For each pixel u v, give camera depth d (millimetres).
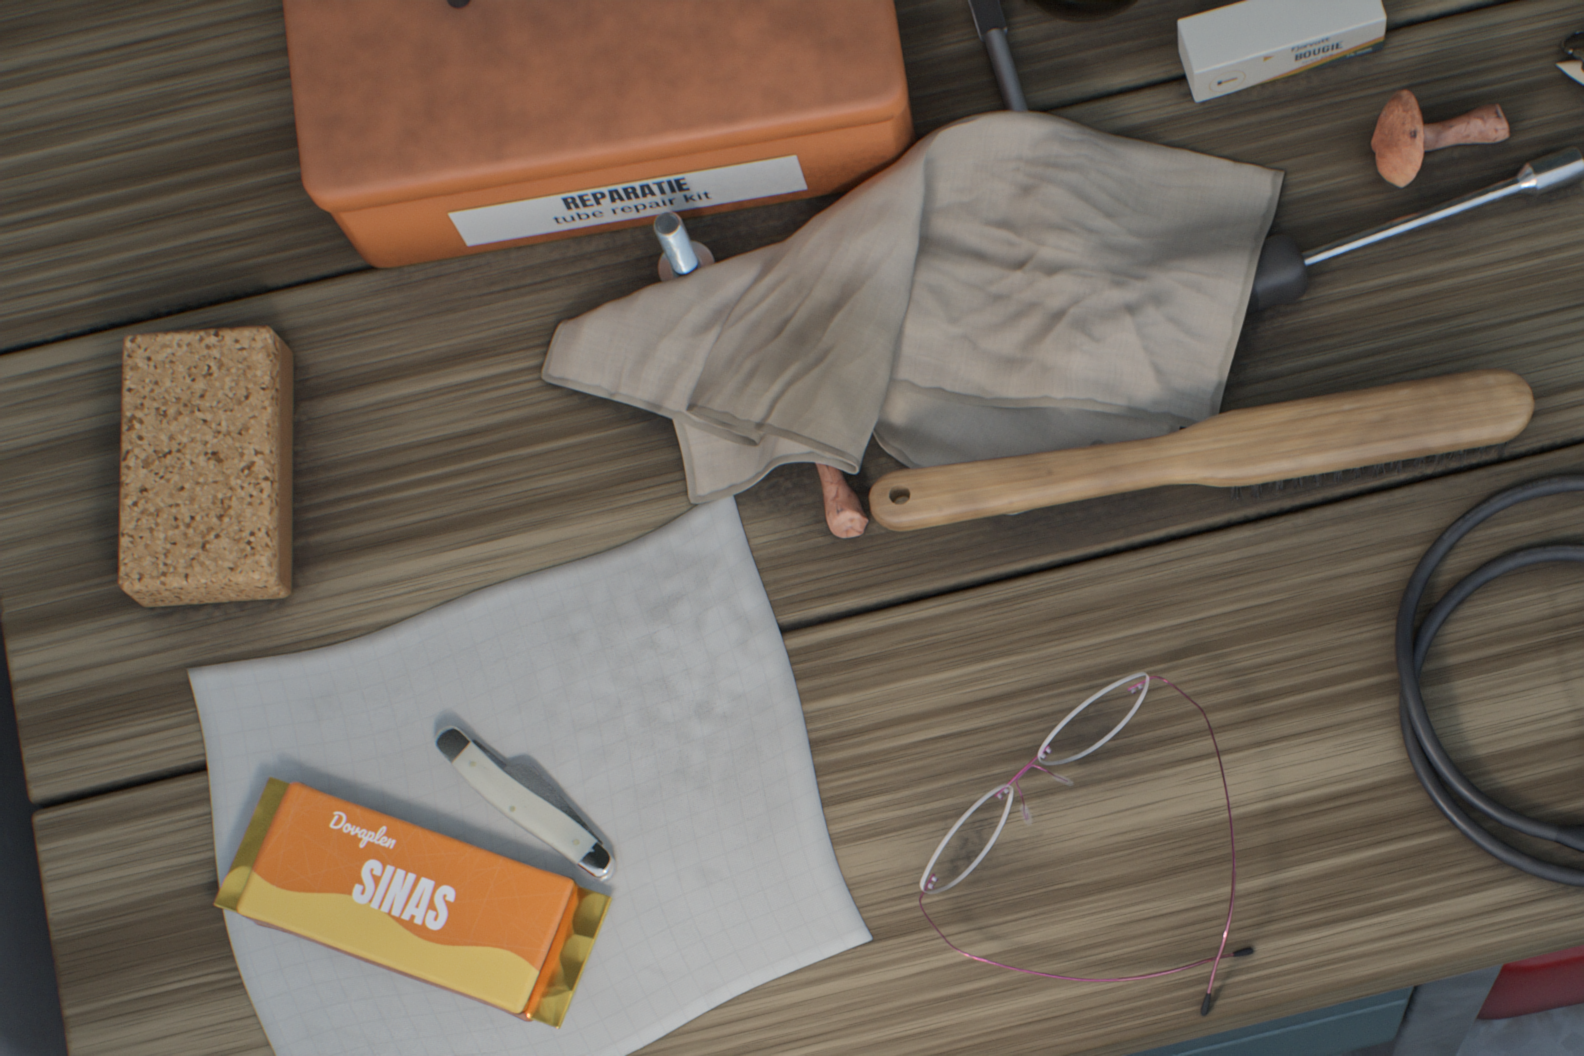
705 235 1166
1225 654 1121
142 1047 1101
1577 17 1175
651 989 1099
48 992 1259
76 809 1123
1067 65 1177
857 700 1122
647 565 1136
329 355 1160
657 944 1103
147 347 1132
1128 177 1154
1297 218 1160
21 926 1246
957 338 1144
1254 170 1162
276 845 1091
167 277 1170
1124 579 1129
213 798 1121
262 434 1123
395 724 1125
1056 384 1124
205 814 1121
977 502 1097
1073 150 1147
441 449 1150
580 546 1139
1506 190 1146
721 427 1127
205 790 1123
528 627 1132
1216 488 1136
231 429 1124
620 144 1094
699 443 1139
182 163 1181
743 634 1128
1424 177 1162
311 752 1124
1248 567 1128
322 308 1165
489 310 1162
